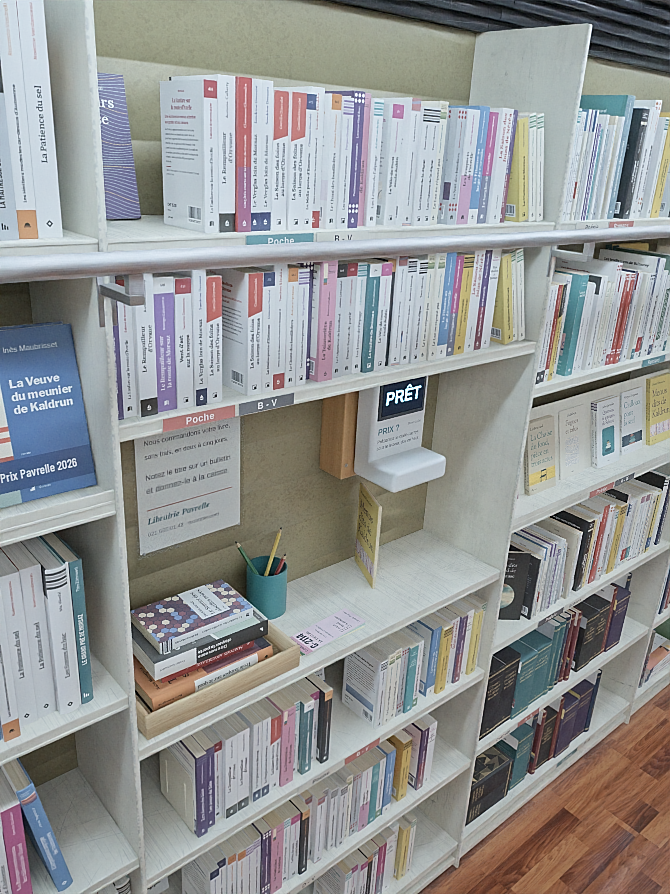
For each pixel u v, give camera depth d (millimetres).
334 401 1465
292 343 1109
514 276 1417
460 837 1999
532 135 1310
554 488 1862
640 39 1670
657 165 1617
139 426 965
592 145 1435
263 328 1062
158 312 951
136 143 1088
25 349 926
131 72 1051
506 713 1998
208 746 1282
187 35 1086
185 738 1296
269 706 1397
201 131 918
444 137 1182
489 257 1346
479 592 1759
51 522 927
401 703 1635
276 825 1474
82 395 988
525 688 2013
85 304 918
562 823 2200
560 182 1383
